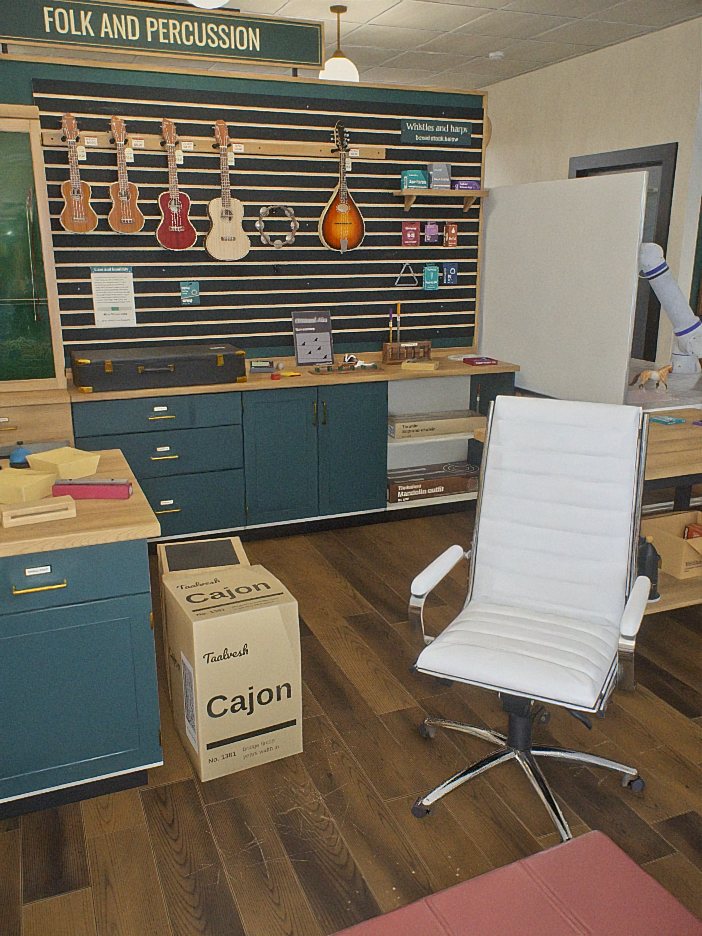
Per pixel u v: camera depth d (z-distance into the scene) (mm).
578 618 2454
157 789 2406
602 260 3989
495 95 7542
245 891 2033
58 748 2217
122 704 2254
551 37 5832
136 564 2166
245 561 2826
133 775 2401
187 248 4150
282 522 4343
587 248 4081
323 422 4251
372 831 2235
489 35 5764
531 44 6039
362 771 2483
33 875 2089
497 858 2140
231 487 4164
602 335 4046
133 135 4039
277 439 4191
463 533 4472
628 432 2332
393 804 2340
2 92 3794
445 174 4567
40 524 2125
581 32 5698
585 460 2365
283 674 2471
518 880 1410
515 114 7283
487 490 2519
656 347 5964
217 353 3992
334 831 2235
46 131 3895
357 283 4654
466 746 2605
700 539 3319
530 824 2262
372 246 4631
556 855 1466
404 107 4497
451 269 4796
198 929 1924
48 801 2322
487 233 4897
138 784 2415
